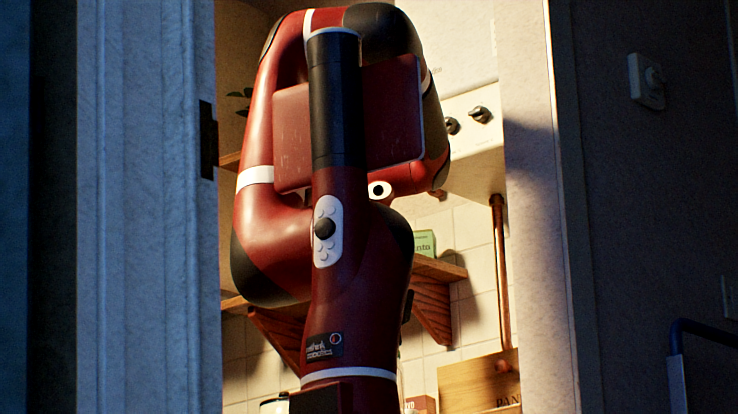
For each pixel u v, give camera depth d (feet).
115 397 7.171
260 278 9.482
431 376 13.194
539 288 10.345
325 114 9.250
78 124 7.423
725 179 11.976
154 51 7.859
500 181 12.637
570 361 10.117
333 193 9.106
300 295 9.497
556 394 10.128
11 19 7.290
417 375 13.273
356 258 8.987
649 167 11.259
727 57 12.402
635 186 11.078
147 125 7.723
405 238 9.195
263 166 9.798
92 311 7.247
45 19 7.675
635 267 10.861
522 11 10.830
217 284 7.645
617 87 11.188
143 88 7.756
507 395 11.467
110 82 7.548
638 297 10.808
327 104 9.261
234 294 13.976
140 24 7.832
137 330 7.408
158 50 7.880
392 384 8.854
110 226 7.361
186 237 7.557
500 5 10.943
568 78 10.706
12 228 7.032
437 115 10.758
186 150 7.664
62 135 7.452
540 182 10.493
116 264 7.338
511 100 10.744
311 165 9.441
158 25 7.916
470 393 11.658
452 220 13.376
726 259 11.735
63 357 7.171
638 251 10.929
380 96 9.326
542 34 10.704
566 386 10.099
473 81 12.238
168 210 7.656
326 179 9.146
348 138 9.209
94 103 7.518
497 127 12.050
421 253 13.030
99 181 7.409
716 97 12.146
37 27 7.697
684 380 10.473
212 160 7.789
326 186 9.133
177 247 7.578
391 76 9.324
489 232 13.140
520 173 10.594
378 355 8.820
